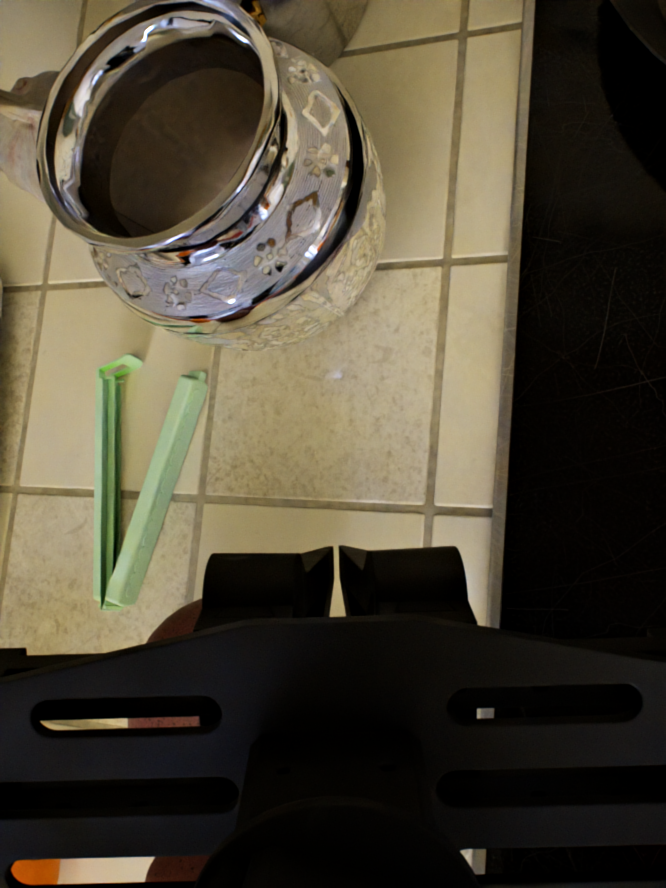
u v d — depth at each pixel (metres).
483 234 0.342
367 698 0.144
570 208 0.325
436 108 0.359
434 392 0.340
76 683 0.144
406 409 0.342
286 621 0.142
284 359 0.366
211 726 0.147
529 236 0.329
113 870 0.354
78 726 0.373
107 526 0.375
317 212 0.278
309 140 0.279
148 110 0.334
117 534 0.380
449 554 0.186
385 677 0.143
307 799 0.111
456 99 0.358
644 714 0.143
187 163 0.360
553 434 0.313
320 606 0.234
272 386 0.366
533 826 0.148
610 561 0.298
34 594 0.393
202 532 0.366
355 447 0.347
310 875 0.107
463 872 0.111
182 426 0.366
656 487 0.297
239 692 0.144
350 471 0.346
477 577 0.320
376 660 0.142
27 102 0.376
